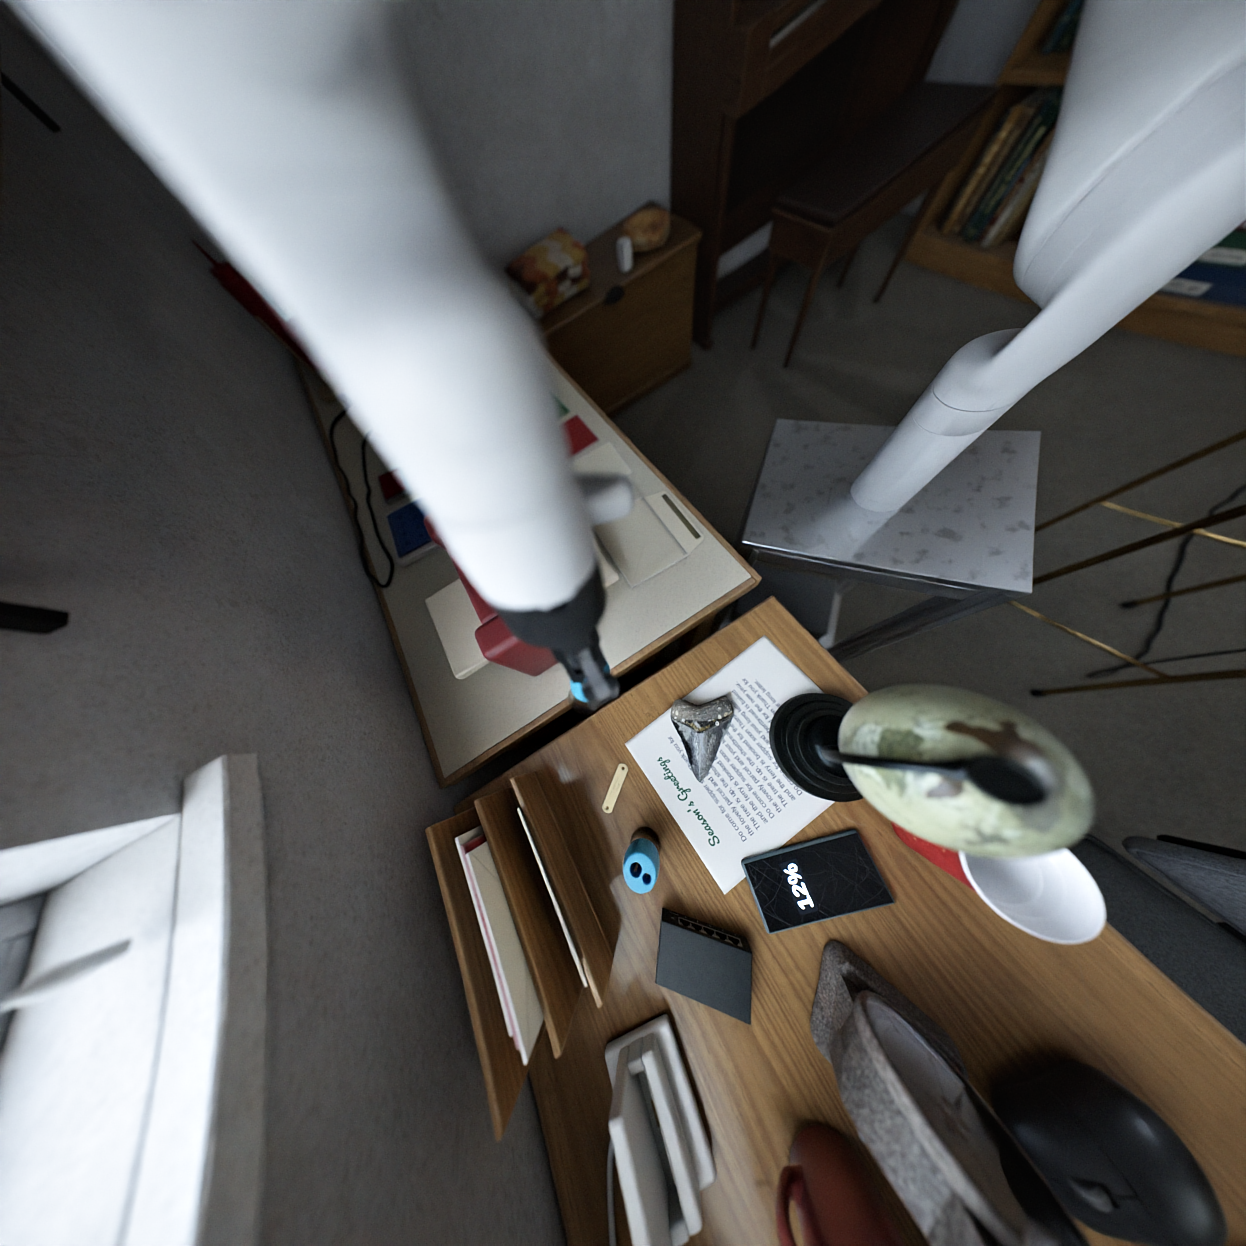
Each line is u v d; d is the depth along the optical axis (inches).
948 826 7.78
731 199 62.68
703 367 68.24
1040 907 10.54
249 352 30.32
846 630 45.28
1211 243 10.75
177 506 15.31
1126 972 12.25
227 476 18.88
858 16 45.82
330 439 30.73
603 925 14.92
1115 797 35.45
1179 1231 10.08
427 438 3.66
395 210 3.61
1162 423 47.70
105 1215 7.19
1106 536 43.93
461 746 18.61
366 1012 10.86
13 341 14.53
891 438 18.14
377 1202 9.48
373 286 3.24
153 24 2.78
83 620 10.65
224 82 2.97
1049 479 47.65
